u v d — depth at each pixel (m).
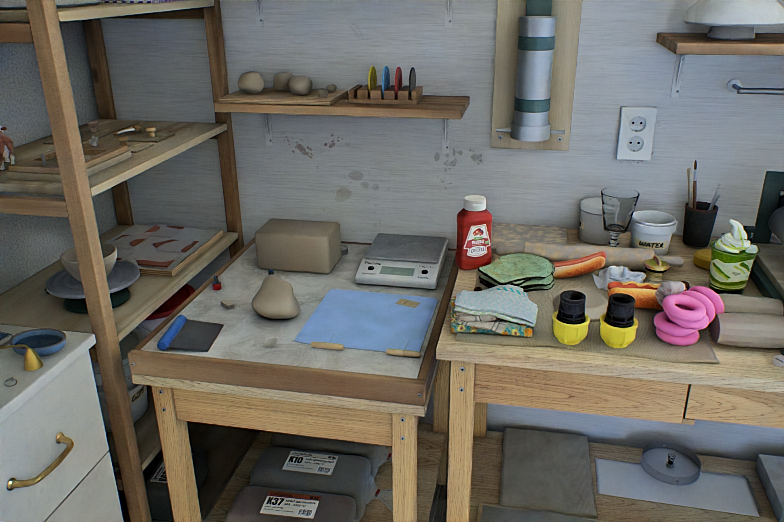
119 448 1.523
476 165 1.847
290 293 1.530
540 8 1.625
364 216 1.970
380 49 1.782
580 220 1.748
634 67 1.675
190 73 1.912
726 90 1.654
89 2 1.395
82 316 1.525
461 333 1.311
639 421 2.043
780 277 1.429
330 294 1.659
